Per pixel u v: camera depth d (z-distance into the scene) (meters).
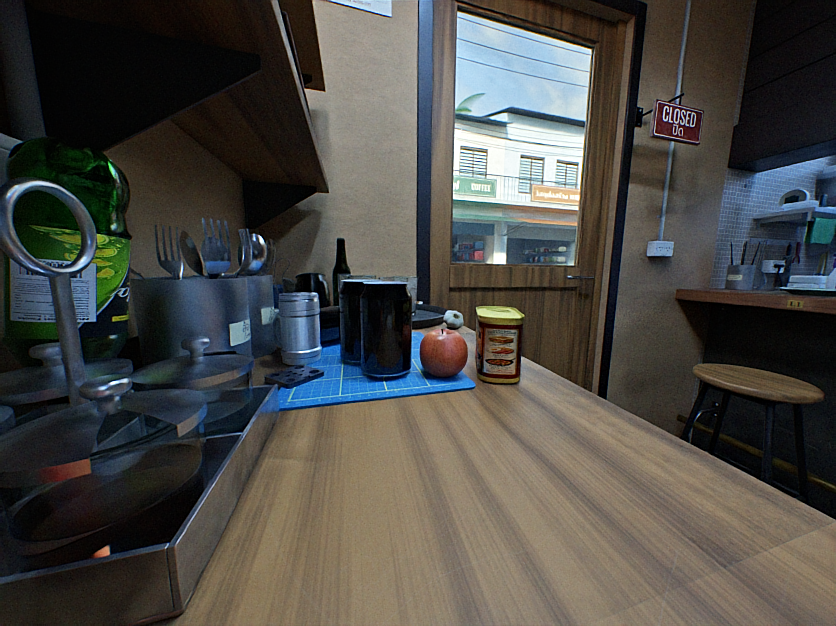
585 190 1.291
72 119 0.284
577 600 0.121
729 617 0.116
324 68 0.902
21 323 0.201
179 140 0.495
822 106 1.158
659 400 1.551
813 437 1.221
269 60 0.328
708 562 0.138
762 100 1.346
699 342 1.578
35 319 0.203
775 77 1.303
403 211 1.031
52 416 0.128
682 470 0.202
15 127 0.242
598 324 1.400
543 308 1.320
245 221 0.794
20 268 0.199
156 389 0.173
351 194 0.975
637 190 1.315
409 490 0.180
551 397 0.314
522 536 0.150
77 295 0.214
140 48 0.291
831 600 0.123
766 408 0.942
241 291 0.331
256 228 0.815
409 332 0.355
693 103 1.337
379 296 0.329
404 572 0.131
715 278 1.544
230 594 0.122
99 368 0.189
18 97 0.240
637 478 0.193
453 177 1.113
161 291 0.277
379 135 0.974
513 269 1.235
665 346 1.507
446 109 1.064
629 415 0.278
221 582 0.126
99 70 0.285
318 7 0.876
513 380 0.347
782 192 1.602
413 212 1.042
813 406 1.219
